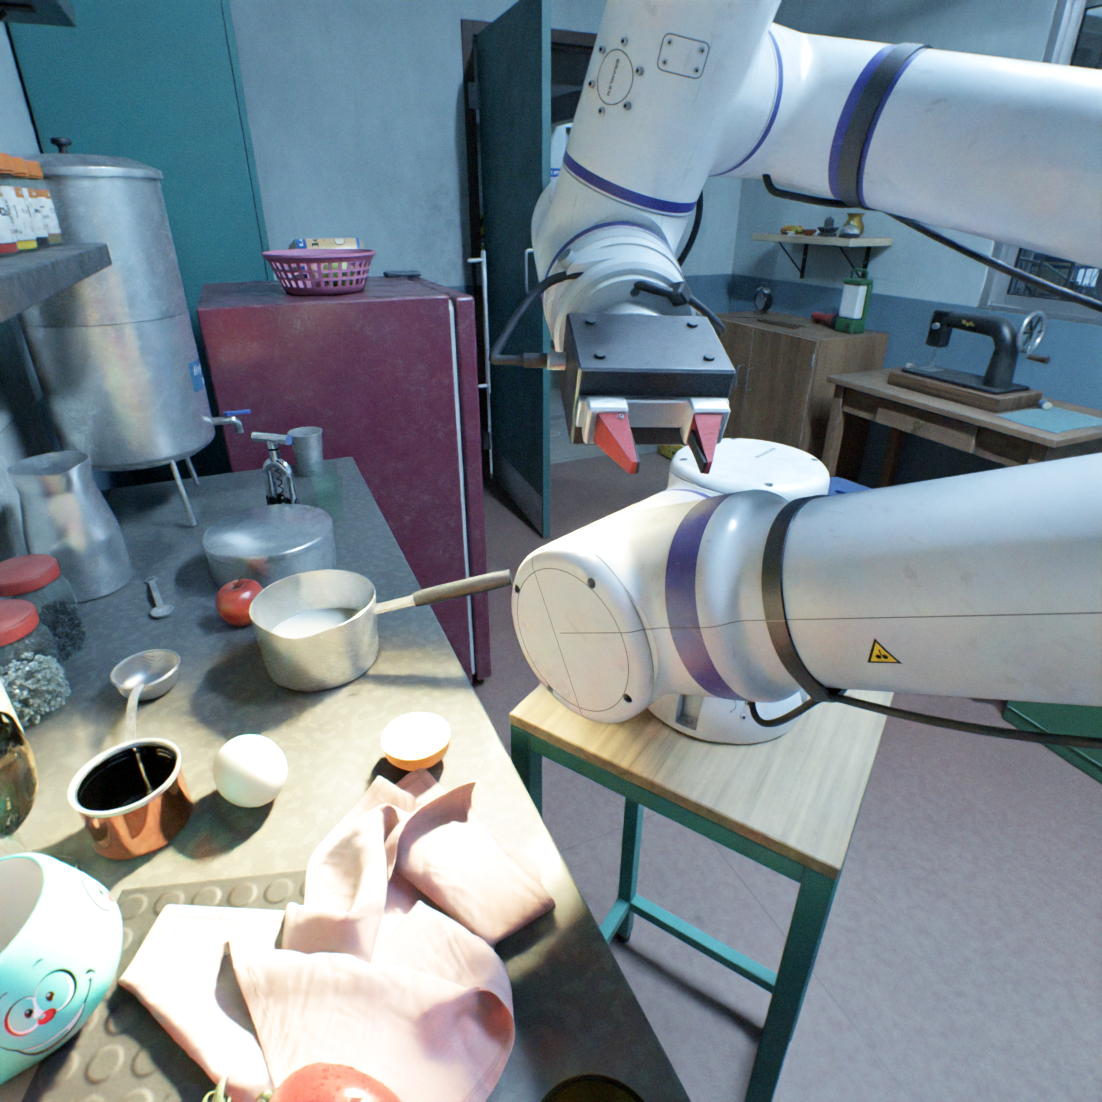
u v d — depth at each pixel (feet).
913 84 1.377
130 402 3.540
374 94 8.979
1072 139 1.215
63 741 2.380
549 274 1.486
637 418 1.218
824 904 1.954
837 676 1.359
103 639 2.945
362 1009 1.516
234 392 4.723
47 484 2.963
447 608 6.192
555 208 1.545
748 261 11.938
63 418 3.544
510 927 1.718
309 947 1.638
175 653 2.670
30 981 1.339
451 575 6.066
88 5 5.180
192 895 1.832
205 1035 1.475
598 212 1.451
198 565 3.556
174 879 1.891
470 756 2.322
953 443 7.344
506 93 8.422
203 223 6.057
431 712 2.525
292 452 5.054
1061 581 1.003
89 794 1.984
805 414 9.490
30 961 1.343
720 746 2.309
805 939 2.046
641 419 1.221
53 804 2.127
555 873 1.913
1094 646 0.988
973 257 1.581
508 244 9.250
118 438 3.583
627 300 1.350
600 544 1.718
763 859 2.030
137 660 2.671
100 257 2.878
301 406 4.947
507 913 1.742
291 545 3.244
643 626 1.599
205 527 3.977
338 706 2.554
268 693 2.621
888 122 1.409
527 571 1.817
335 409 5.057
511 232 9.058
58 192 3.077
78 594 3.180
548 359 1.308
